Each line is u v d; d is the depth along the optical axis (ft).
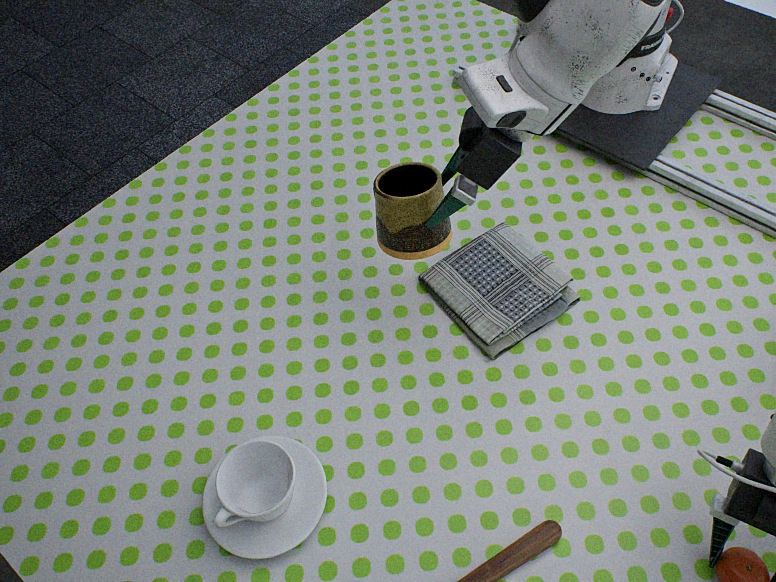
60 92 9.180
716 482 2.727
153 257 3.511
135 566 2.608
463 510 2.694
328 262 3.455
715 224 3.521
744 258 3.385
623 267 3.376
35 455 2.888
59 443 2.917
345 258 3.467
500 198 3.677
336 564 2.588
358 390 3.021
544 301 3.187
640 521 2.647
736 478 2.175
